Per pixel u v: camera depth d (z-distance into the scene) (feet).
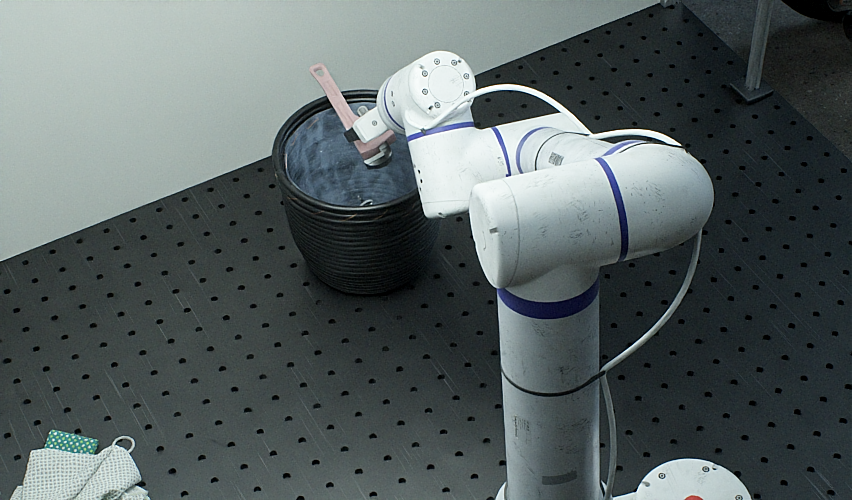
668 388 8.737
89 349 9.047
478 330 9.048
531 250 5.732
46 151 9.129
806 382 8.736
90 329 9.144
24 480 8.368
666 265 9.327
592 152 6.577
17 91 8.751
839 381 8.734
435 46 10.112
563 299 5.919
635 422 8.594
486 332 9.037
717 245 9.418
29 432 8.678
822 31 14.390
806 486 8.294
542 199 5.745
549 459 6.466
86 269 9.450
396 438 8.573
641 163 5.840
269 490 8.380
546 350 6.078
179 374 8.908
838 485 8.293
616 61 10.518
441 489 8.350
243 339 9.059
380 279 9.052
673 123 10.113
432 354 8.944
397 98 7.726
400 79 7.702
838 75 13.999
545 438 6.390
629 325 9.038
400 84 7.682
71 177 9.350
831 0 13.161
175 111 9.405
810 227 9.489
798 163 9.844
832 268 9.272
